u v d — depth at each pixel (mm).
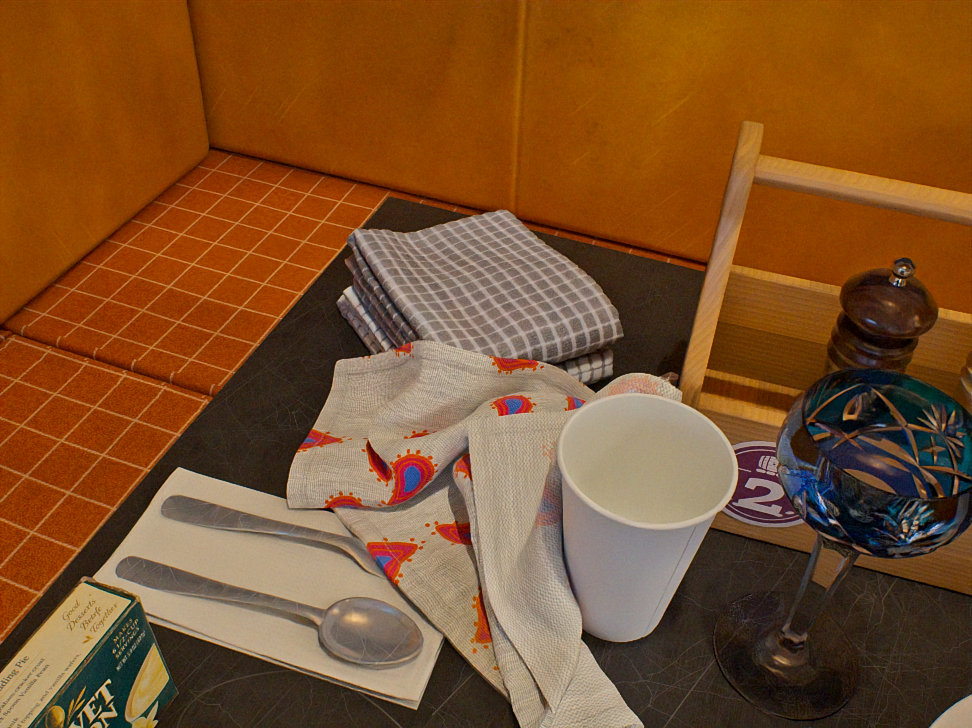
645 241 1303
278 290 1233
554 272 657
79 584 428
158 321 1173
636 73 1141
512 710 480
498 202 1351
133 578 525
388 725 472
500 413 561
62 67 1100
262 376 665
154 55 1257
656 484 513
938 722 433
